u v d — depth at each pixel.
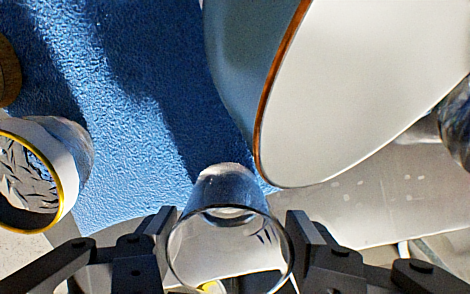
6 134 0.117
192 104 0.153
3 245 1.574
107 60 0.151
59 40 0.151
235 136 0.156
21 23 0.151
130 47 0.146
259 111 0.058
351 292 0.062
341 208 0.164
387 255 0.964
